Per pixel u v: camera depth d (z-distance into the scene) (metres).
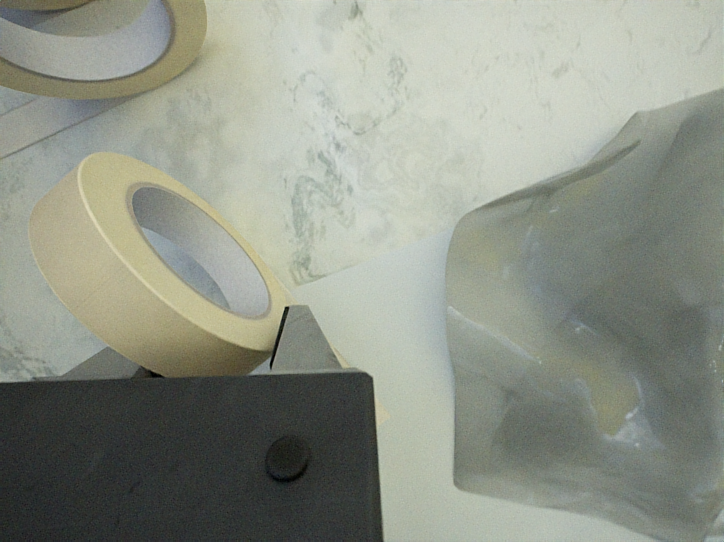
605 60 0.149
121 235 0.083
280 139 0.158
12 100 0.162
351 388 0.060
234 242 0.147
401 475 0.166
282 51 0.155
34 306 0.168
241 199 0.160
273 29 0.155
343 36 0.154
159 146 0.160
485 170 0.155
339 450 0.051
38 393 0.059
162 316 0.081
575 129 0.152
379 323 0.162
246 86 0.157
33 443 0.052
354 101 0.155
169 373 0.089
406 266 0.160
